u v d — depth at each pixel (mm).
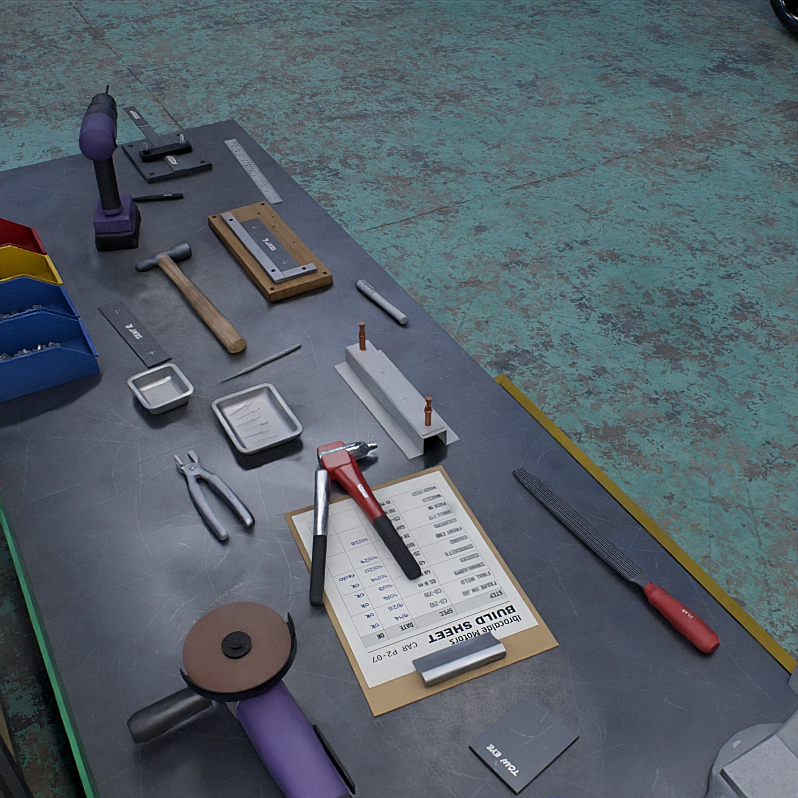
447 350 1505
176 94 4508
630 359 2931
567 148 4046
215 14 5364
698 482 2525
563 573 1162
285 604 1128
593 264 3347
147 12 5397
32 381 1419
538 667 1060
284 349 1510
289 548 1195
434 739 994
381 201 3703
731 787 847
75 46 4996
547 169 3900
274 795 949
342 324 1560
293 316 1578
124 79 4651
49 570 1170
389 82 4604
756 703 1024
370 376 1409
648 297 3188
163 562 1178
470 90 4524
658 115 4295
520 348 2977
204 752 985
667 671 1055
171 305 1605
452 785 956
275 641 1002
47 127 4236
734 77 4626
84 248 1747
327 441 1345
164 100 4455
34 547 1198
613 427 2693
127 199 1762
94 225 1703
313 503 1253
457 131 4180
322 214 1837
